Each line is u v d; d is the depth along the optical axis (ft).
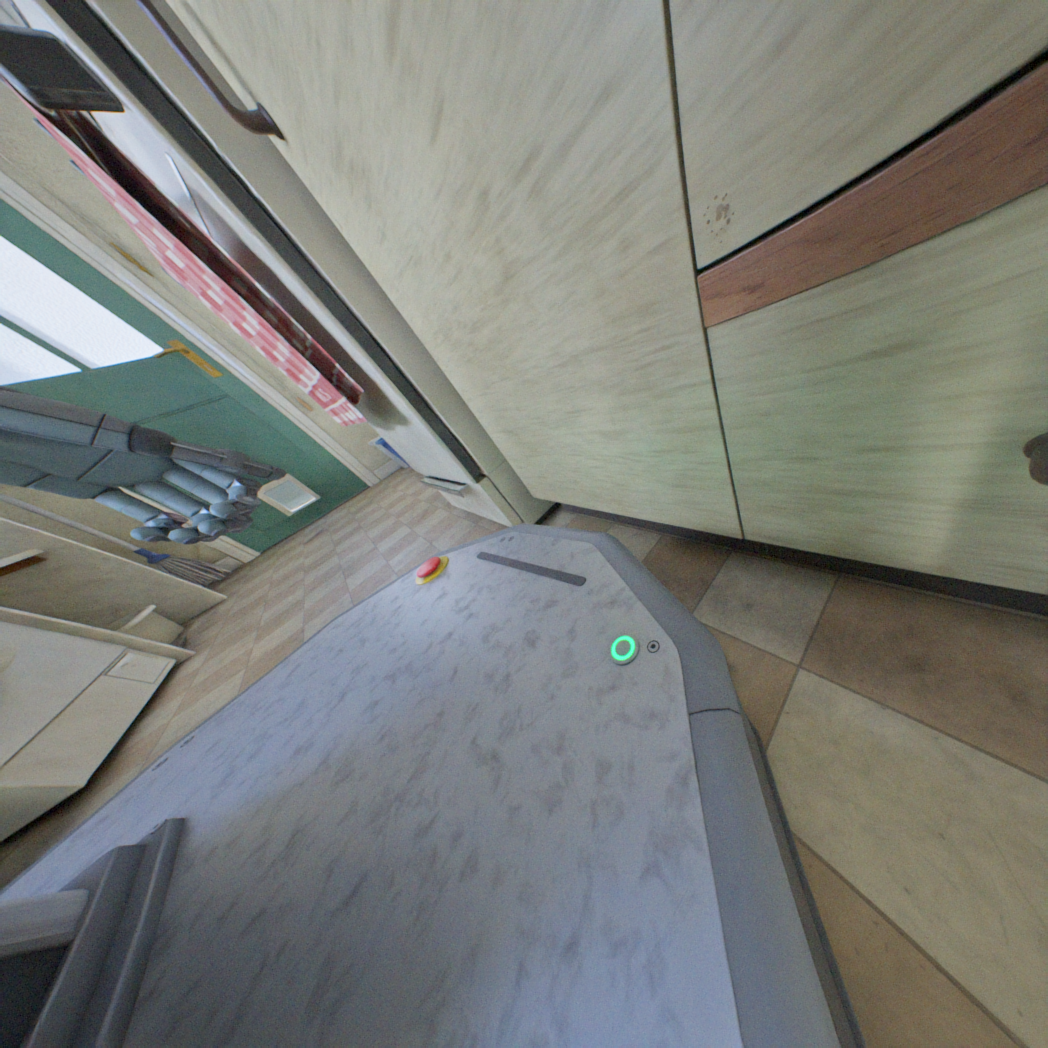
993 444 0.715
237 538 7.457
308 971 0.528
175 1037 0.563
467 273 1.309
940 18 0.501
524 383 1.588
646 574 0.796
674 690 0.552
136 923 0.701
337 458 8.282
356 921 0.537
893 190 0.574
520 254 1.087
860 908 0.864
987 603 1.175
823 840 0.944
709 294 0.807
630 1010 0.366
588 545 0.973
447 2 0.817
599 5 0.663
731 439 1.063
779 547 1.564
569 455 1.816
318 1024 0.485
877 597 1.312
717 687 0.537
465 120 0.936
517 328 1.340
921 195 0.565
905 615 1.234
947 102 0.523
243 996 0.551
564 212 0.908
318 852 0.646
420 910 0.504
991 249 0.569
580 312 1.087
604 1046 0.362
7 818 2.747
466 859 0.518
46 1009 0.623
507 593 0.975
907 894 0.856
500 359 1.574
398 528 4.895
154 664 4.015
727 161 0.661
